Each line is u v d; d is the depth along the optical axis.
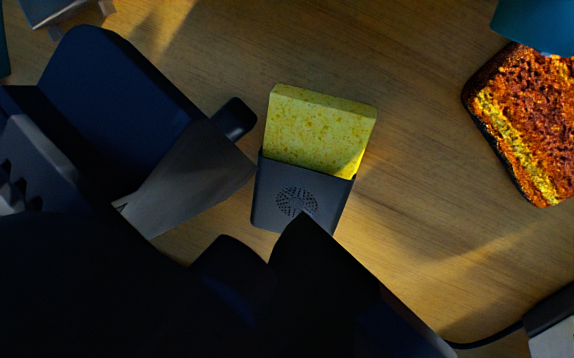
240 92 0.198
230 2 0.166
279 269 0.097
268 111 0.183
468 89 0.159
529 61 0.138
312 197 0.207
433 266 0.253
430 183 0.207
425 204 0.218
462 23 0.147
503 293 0.255
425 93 0.172
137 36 0.190
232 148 0.078
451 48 0.155
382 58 0.167
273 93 0.175
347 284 0.062
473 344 0.288
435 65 0.162
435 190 0.209
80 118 0.054
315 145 0.190
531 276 0.236
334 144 0.186
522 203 0.199
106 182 0.051
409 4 0.148
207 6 0.170
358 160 0.189
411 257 0.252
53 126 0.051
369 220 0.238
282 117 0.183
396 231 0.239
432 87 0.170
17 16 0.198
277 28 0.170
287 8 0.162
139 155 0.053
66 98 0.054
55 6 0.157
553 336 0.215
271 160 0.196
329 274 0.071
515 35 0.076
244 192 0.250
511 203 0.201
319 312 0.063
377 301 0.051
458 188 0.204
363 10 0.155
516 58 0.139
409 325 0.050
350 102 0.182
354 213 0.238
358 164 0.192
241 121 0.190
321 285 0.070
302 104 0.175
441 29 0.151
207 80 0.198
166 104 0.050
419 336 0.050
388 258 0.259
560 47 0.071
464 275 0.252
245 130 0.195
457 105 0.172
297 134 0.188
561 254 0.216
